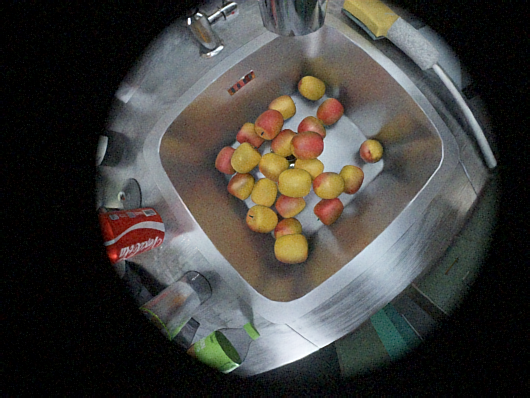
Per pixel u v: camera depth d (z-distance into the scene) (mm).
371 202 301
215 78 207
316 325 196
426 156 241
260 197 342
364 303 196
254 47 208
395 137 305
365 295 196
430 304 861
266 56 235
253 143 358
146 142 206
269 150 405
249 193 364
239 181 345
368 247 196
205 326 197
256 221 306
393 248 198
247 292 196
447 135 200
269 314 194
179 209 201
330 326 195
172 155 239
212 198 284
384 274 197
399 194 239
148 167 207
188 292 155
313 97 371
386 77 216
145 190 206
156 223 181
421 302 1052
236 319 197
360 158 401
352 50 225
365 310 195
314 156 321
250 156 319
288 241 283
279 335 196
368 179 399
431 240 198
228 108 286
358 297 197
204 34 165
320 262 250
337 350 913
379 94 258
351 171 344
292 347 194
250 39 212
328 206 342
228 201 334
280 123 331
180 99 207
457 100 186
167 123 206
